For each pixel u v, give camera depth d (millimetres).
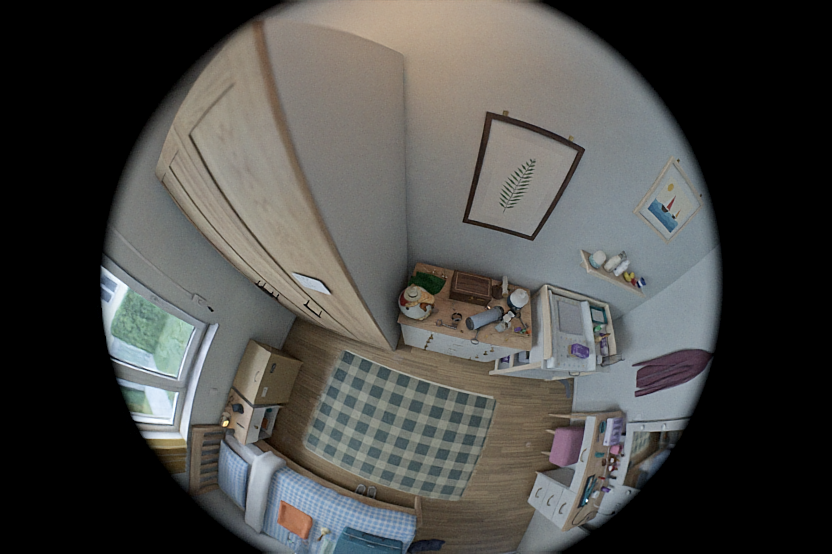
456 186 739
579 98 216
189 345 637
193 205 345
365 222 502
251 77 64
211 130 119
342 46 121
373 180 469
